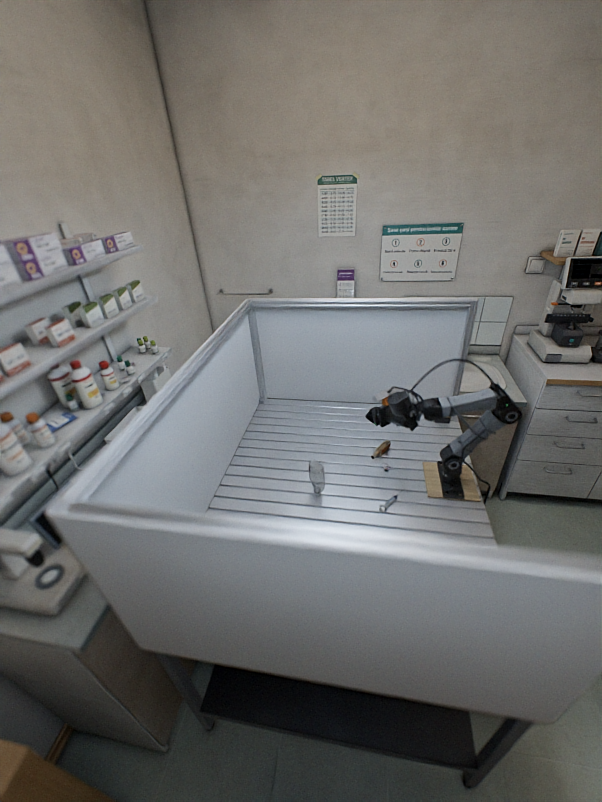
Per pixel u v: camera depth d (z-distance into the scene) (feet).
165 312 6.307
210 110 5.937
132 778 4.212
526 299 6.690
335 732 3.896
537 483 6.820
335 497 4.464
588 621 1.830
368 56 5.238
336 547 1.854
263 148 6.104
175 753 4.377
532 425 6.150
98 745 4.477
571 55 4.870
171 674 3.564
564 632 1.920
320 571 1.992
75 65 4.198
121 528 2.100
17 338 3.686
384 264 6.769
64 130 4.102
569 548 6.336
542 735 4.322
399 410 3.898
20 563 3.102
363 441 5.326
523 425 6.418
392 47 5.140
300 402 6.298
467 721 3.908
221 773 4.208
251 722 4.012
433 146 5.684
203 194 6.672
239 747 4.392
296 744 4.386
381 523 4.105
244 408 5.596
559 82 5.035
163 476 3.415
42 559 2.970
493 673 2.308
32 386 3.879
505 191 5.840
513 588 1.784
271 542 1.918
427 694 2.661
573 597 1.743
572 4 4.617
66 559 3.241
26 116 3.652
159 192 5.952
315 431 5.590
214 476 4.588
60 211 4.109
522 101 5.212
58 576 3.079
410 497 4.396
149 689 3.840
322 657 2.612
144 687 3.746
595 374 5.623
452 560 1.758
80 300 4.459
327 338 5.631
